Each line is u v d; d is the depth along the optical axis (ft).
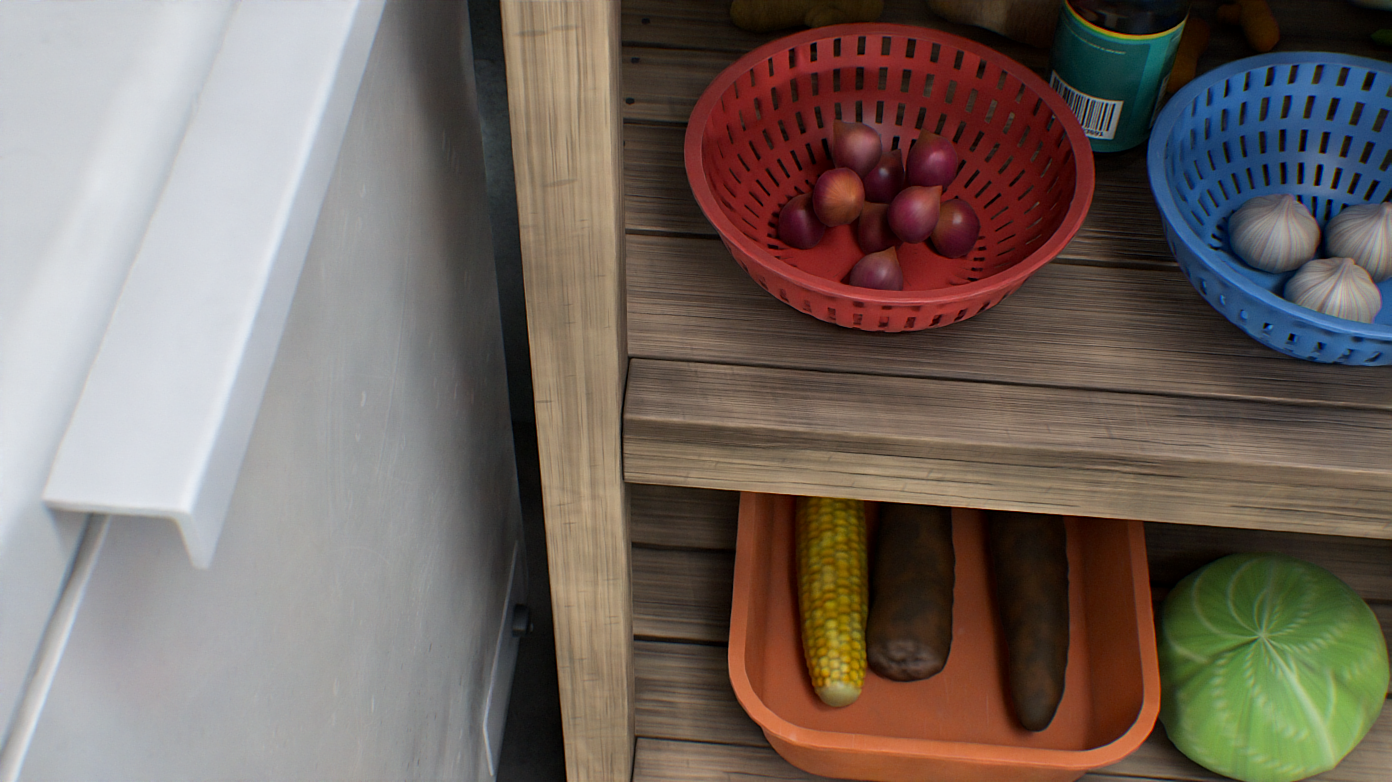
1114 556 3.762
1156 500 2.713
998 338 2.762
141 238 1.444
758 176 2.897
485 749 3.753
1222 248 2.866
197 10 1.574
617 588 3.010
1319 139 2.936
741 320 2.778
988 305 2.618
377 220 2.360
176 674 1.655
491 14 3.720
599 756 3.495
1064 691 3.759
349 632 2.371
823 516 3.855
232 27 1.632
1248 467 2.620
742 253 2.564
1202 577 3.582
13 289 1.328
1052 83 2.931
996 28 3.210
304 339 2.029
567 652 3.190
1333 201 2.936
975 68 2.878
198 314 1.398
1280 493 2.674
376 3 1.741
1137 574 3.636
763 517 3.873
